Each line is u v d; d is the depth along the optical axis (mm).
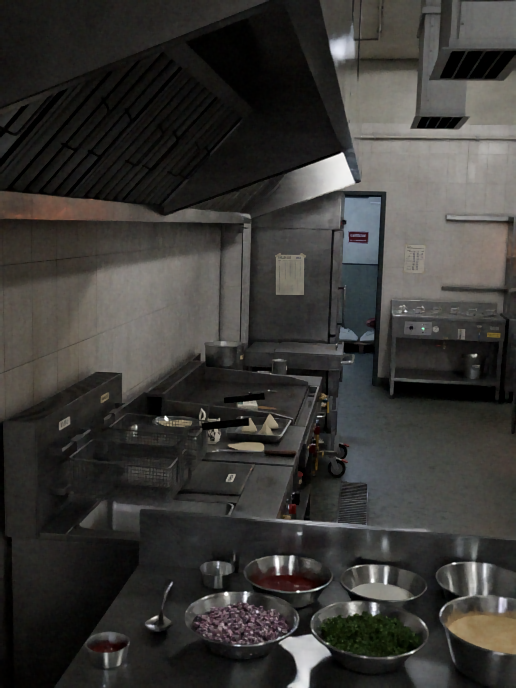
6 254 2323
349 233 11791
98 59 1038
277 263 6163
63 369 2804
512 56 2706
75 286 2882
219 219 4420
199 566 2131
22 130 1565
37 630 2371
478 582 2007
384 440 6790
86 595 2334
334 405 5693
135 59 1047
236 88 2733
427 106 4191
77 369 2940
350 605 1818
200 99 2489
